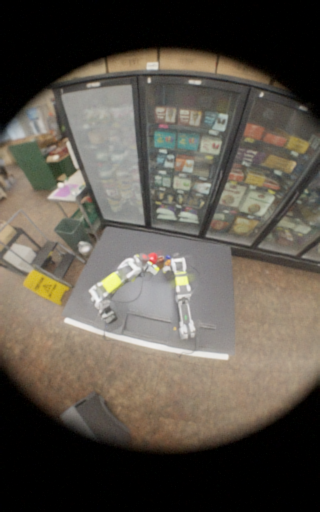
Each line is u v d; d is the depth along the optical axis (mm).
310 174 940
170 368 1397
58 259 2125
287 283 2014
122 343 1526
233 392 1242
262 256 2055
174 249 1297
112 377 1311
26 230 2471
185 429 1042
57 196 1643
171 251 1283
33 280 1374
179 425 1066
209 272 1175
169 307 1004
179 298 816
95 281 1091
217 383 1305
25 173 2920
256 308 1796
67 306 962
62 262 1821
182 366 1411
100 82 744
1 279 1839
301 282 2024
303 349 1450
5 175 3431
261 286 1985
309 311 1742
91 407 959
